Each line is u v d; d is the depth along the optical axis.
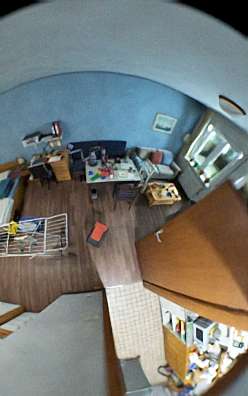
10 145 1.621
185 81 0.377
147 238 1.588
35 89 0.783
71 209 2.408
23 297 1.563
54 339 0.466
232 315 0.278
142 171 2.550
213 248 0.522
